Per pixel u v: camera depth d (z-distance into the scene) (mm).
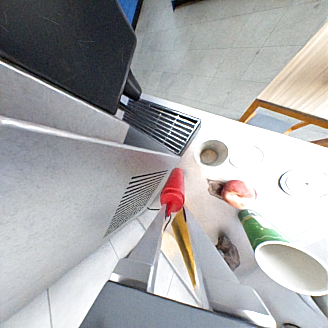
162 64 1423
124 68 88
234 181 265
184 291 308
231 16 933
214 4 1012
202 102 1119
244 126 289
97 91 83
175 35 1285
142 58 1658
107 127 89
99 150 93
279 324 258
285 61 749
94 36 65
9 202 65
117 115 670
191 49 1170
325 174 209
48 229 104
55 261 152
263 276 275
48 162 69
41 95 51
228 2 942
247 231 222
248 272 293
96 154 93
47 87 51
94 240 221
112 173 128
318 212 217
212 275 52
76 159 82
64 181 86
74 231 142
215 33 1017
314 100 284
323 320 217
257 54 839
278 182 252
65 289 209
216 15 1006
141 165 175
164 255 369
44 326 168
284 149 244
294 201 237
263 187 269
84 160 88
